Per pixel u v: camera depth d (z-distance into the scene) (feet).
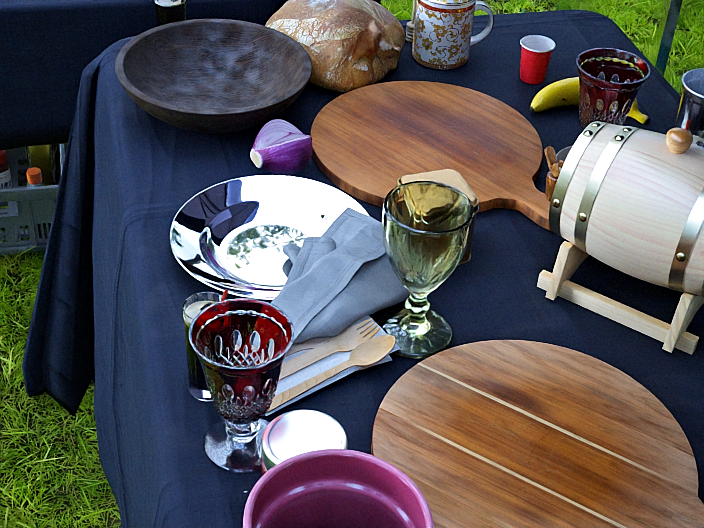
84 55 5.874
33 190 7.656
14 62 5.802
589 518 3.232
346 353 3.736
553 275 4.019
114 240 4.985
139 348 3.908
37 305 6.289
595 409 3.576
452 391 3.604
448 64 5.348
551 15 5.892
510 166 4.648
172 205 4.401
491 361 3.724
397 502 2.906
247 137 4.815
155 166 4.609
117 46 5.379
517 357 3.746
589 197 3.759
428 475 3.325
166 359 3.729
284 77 4.978
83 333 6.517
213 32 5.139
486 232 4.377
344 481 2.955
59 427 6.727
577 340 3.913
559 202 3.839
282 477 2.872
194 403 3.579
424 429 3.469
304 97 5.103
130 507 5.153
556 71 5.423
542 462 3.389
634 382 3.682
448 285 4.109
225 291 3.336
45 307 6.325
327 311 3.765
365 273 3.977
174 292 3.997
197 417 3.533
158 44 5.036
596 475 3.360
